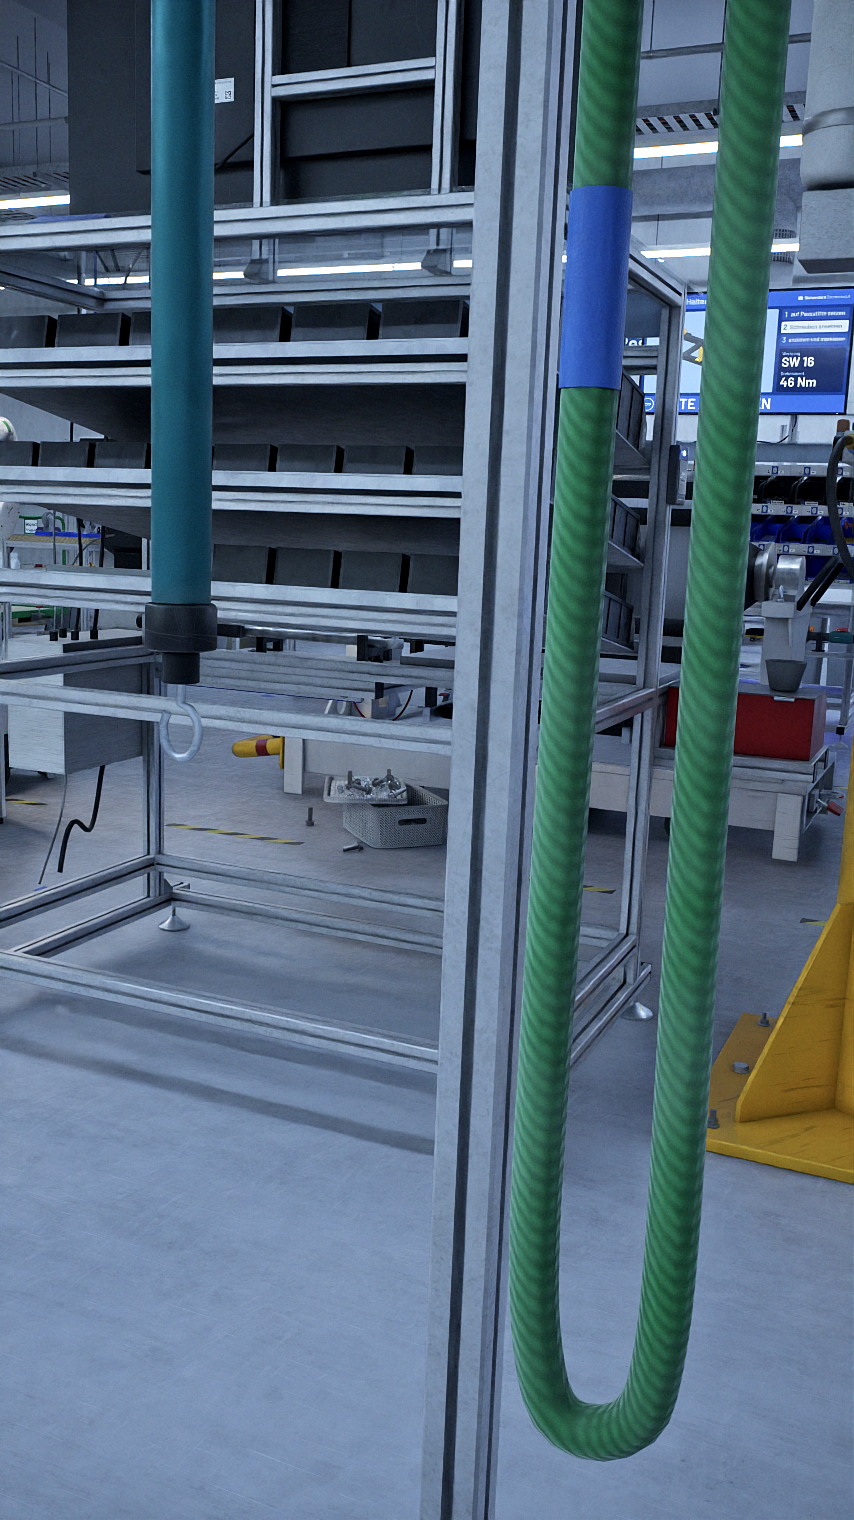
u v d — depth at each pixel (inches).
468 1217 31.00
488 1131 30.42
